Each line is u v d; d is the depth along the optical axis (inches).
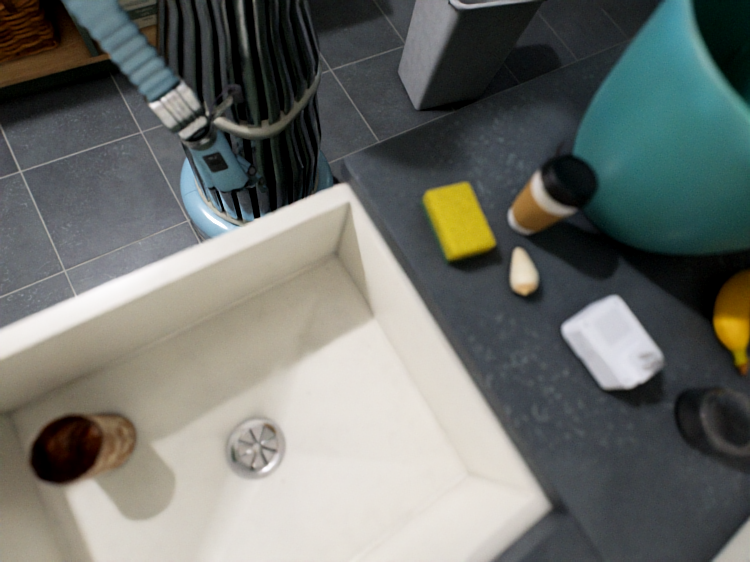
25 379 19.23
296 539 22.41
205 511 22.08
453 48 56.35
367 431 24.88
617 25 85.15
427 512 23.17
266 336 25.63
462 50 57.44
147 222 54.00
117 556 20.79
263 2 24.16
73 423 20.53
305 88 33.72
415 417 25.66
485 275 19.69
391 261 20.60
